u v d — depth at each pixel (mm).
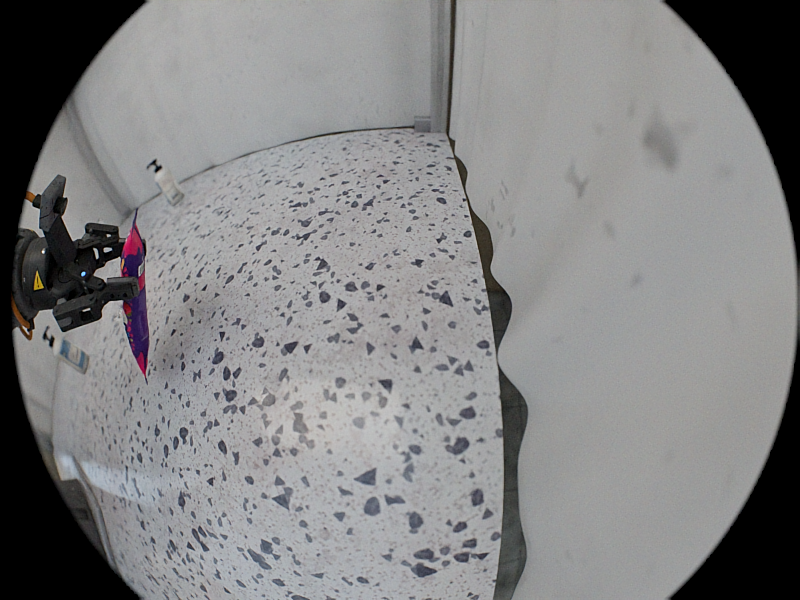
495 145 207
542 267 156
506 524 662
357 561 109
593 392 95
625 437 58
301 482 146
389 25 271
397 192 334
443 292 237
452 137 454
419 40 309
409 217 300
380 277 250
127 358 195
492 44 132
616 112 54
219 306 239
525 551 563
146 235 385
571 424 105
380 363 201
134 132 285
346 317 226
